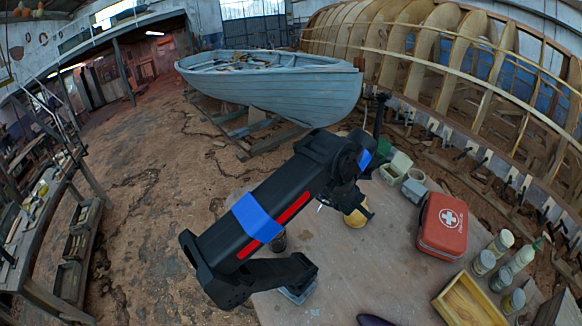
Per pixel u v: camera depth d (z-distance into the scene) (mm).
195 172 2242
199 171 2252
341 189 343
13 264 336
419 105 1660
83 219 1399
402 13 1769
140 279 1191
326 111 1758
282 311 474
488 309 293
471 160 1939
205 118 3293
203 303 1094
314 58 2222
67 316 636
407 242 596
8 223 832
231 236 224
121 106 5426
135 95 6277
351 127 2783
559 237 675
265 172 2152
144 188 2068
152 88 6645
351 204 423
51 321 599
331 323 432
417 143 2298
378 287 494
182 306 1062
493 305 281
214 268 207
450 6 1468
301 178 256
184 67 4177
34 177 2093
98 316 836
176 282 1208
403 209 713
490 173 1722
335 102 1621
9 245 421
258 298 510
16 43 1947
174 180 2152
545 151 899
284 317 459
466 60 3299
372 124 2807
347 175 295
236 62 3781
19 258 394
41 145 3499
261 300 505
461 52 1305
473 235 541
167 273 1261
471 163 1894
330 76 1459
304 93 1692
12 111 2402
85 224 1288
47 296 483
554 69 1161
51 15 3484
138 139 3140
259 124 2485
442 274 469
